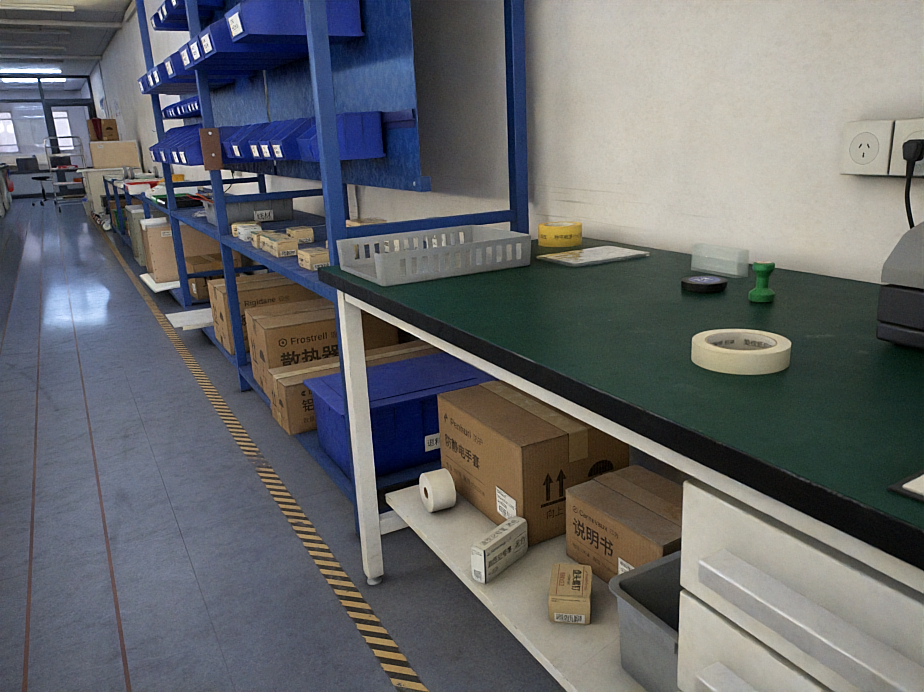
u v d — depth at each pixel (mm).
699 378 835
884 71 1203
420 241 1704
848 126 1227
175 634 1708
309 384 2304
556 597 1293
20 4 8604
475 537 1591
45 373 3745
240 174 5382
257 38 2049
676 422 718
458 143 2475
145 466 2605
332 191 1800
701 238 1602
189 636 1698
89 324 4737
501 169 2266
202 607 1801
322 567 1939
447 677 1530
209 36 2322
